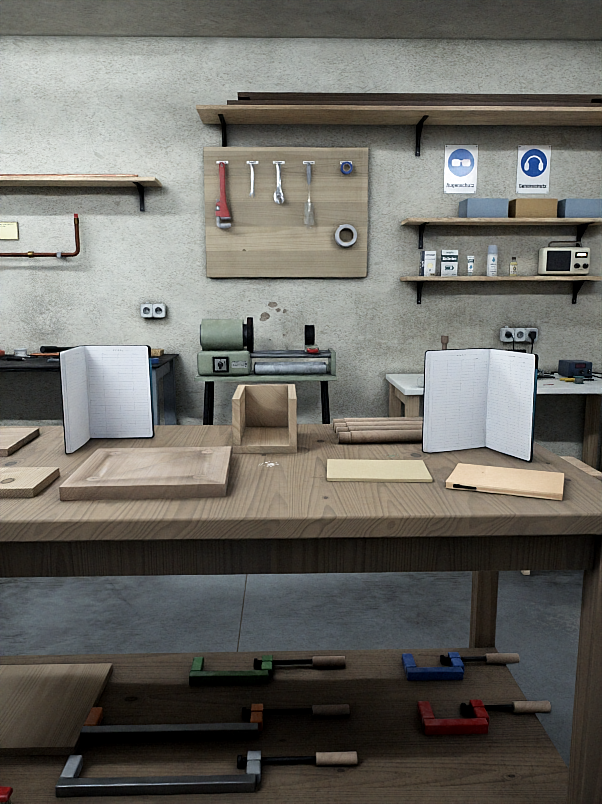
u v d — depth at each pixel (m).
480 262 3.718
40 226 3.618
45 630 2.445
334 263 3.657
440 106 3.274
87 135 3.544
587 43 3.535
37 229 3.620
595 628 1.197
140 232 3.638
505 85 3.560
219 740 1.544
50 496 1.239
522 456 1.493
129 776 1.430
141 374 1.696
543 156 3.626
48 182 3.441
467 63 3.535
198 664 1.807
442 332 3.780
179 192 3.608
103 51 3.475
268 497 1.230
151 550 1.168
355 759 1.451
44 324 3.710
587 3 3.075
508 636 2.397
